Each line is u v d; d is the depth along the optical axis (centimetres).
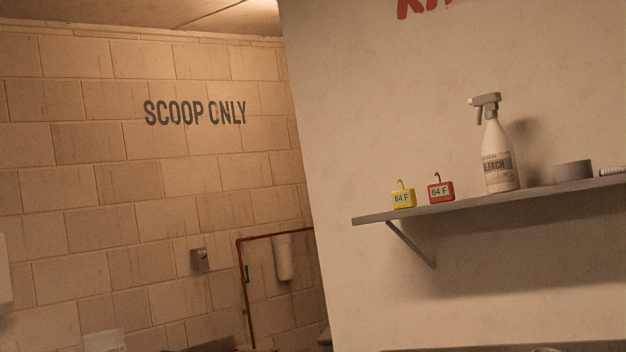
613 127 244.3
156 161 473.3
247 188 520.0
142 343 448.9
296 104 312.3
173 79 491.2
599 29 245.0
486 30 265.9
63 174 429.8
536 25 256.1
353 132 298.0
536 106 257.6
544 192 231.6
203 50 510.9
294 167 553.0
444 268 279.7
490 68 265.8
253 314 508.1
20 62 421.9
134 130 465.6
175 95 490.2
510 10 260.8
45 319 411.0
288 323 528.0
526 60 258.7
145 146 469.3
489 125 251.6
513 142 262.7
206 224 492.3
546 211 257.7
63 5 412.5
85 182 438.3
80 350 422.0
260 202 526.1
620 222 244.7
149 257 460.0
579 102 249.7
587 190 249.8
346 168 300.7
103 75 456.5
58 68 437.2
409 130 284.5
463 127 272.6
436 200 266.5
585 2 247.0
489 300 270.7
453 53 273.1
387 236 292.1
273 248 528.5
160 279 463.1
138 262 454.4
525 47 258.6
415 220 285.2
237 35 529.2
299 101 311.4
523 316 264.1
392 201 276.6
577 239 252.5
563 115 252.8
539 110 257.1
